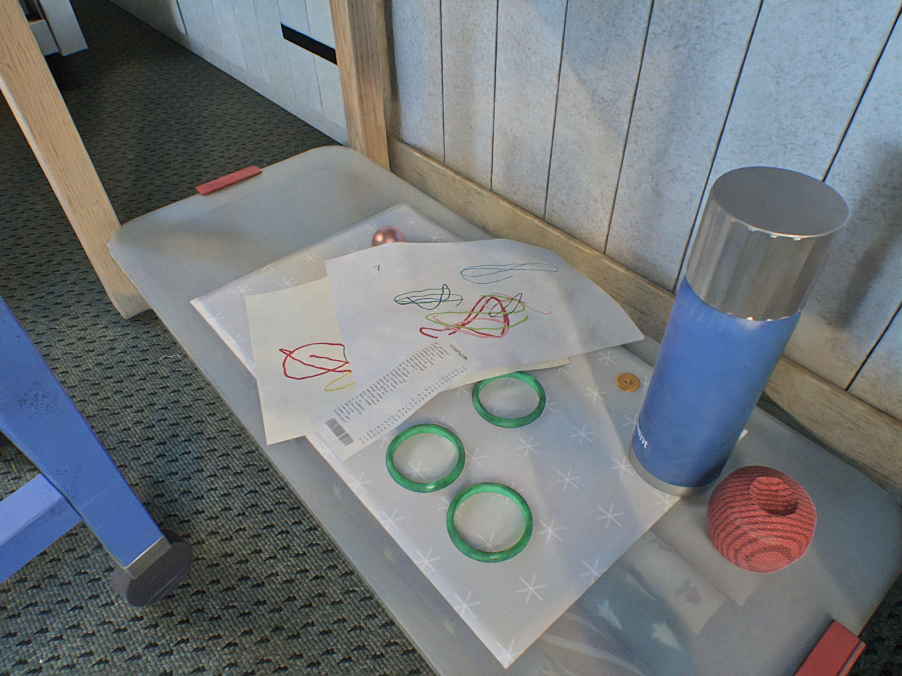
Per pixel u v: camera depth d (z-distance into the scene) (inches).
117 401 31.60
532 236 36.37
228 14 52.14
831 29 20.64
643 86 26.85
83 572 25.31
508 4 30.19
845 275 24.20
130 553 21.51
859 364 25.51
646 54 26.03
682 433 18.33
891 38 19.55
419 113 39.66
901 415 25.21
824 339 26.15
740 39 22.94
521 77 31.80
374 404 23.16
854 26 20.13
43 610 24.26
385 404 23.10
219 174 47.00
